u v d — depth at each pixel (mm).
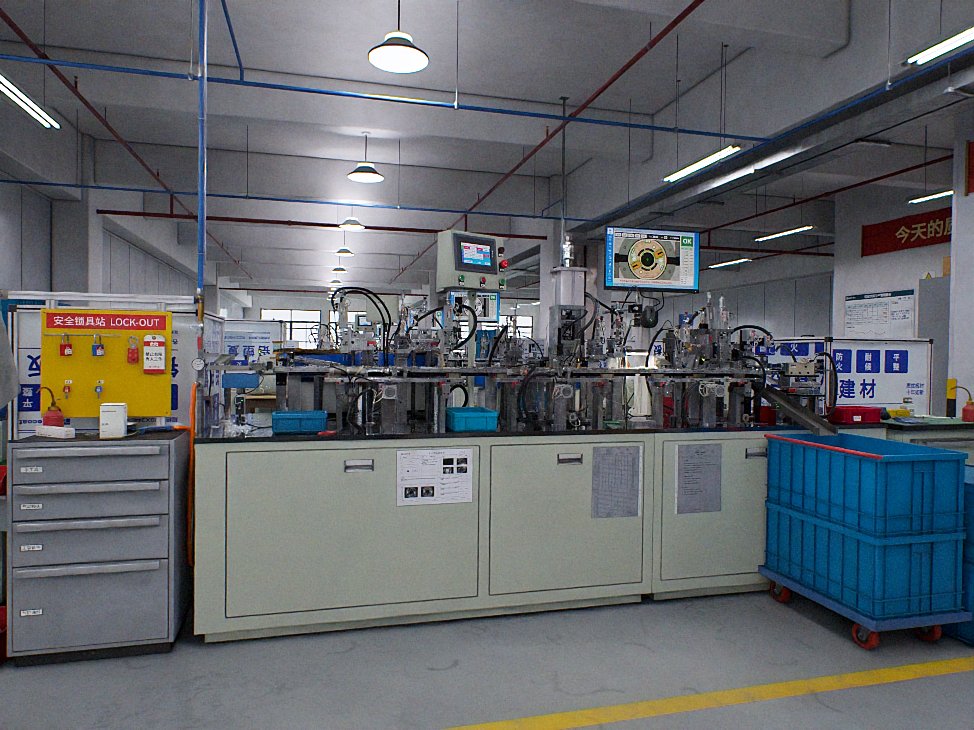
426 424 2809
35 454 2160
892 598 2344
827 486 2550
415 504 2535
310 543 2438
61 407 2479
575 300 2867
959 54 3477
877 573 2325
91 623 2235
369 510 2491
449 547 2573
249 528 2382
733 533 2900
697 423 3017
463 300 6693
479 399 3205
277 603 2412
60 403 2478
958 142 5151
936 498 2386
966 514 2484
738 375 3064
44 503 2192
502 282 3064
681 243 3346
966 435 3208
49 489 2172
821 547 2577
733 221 10639
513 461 2633
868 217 10453
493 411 2671
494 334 9487
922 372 3667
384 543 2508
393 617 2557
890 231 10029
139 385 2546
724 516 2886
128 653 2293
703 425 2936
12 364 2412
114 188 6665
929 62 4028
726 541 2892
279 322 5165
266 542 2398
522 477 2644
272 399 4730
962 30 3672
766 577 2948
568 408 2918
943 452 2499
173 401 2720
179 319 2720
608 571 2749
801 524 2673
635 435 2769
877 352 3586
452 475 2569
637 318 2995
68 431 2264
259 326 5139
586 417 2952
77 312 2487
